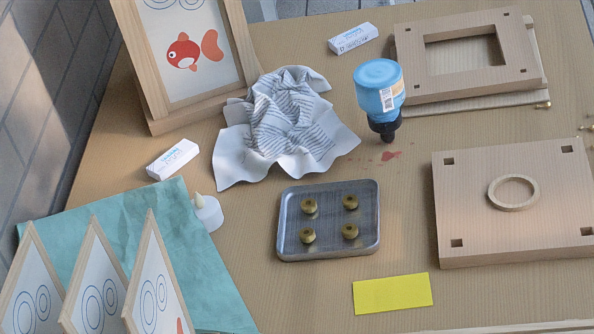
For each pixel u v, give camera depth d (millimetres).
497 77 1046
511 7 1142
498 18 1130
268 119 1046
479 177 946
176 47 1079
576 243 859
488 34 1144
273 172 1035
